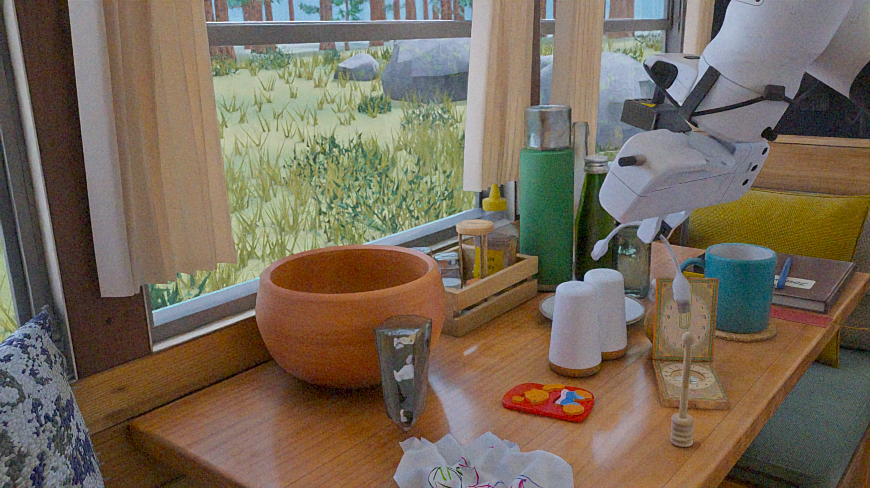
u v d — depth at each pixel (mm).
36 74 678
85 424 765
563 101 1322
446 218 1279
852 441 1255
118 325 775
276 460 710
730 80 655
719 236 1600
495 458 678
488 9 1106
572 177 1117
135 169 736
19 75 675
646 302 1089
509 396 809
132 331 788
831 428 1267
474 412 788
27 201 709
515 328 1009
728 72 653
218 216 818
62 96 698
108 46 688
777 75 642
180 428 775
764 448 1210
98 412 774
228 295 926
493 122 1166
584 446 717
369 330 768
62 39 691
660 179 675
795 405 1334
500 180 1211
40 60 678
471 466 671
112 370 779
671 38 1856
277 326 789
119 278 735
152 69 715
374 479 674
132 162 735
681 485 651
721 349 923
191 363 853
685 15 1829
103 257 729
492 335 988
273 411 804
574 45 1322
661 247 1361
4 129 684
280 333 787
